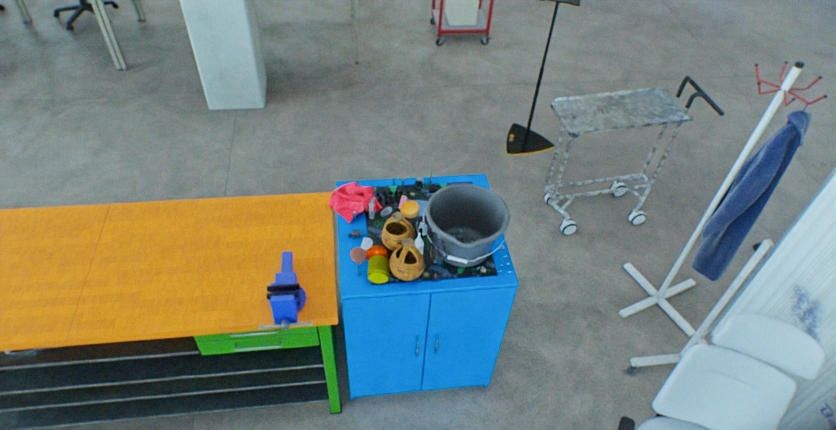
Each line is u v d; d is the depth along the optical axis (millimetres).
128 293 2414
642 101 3597
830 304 2250
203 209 2756
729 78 5500
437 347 2708
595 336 3489
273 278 2500
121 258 2537
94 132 4558
